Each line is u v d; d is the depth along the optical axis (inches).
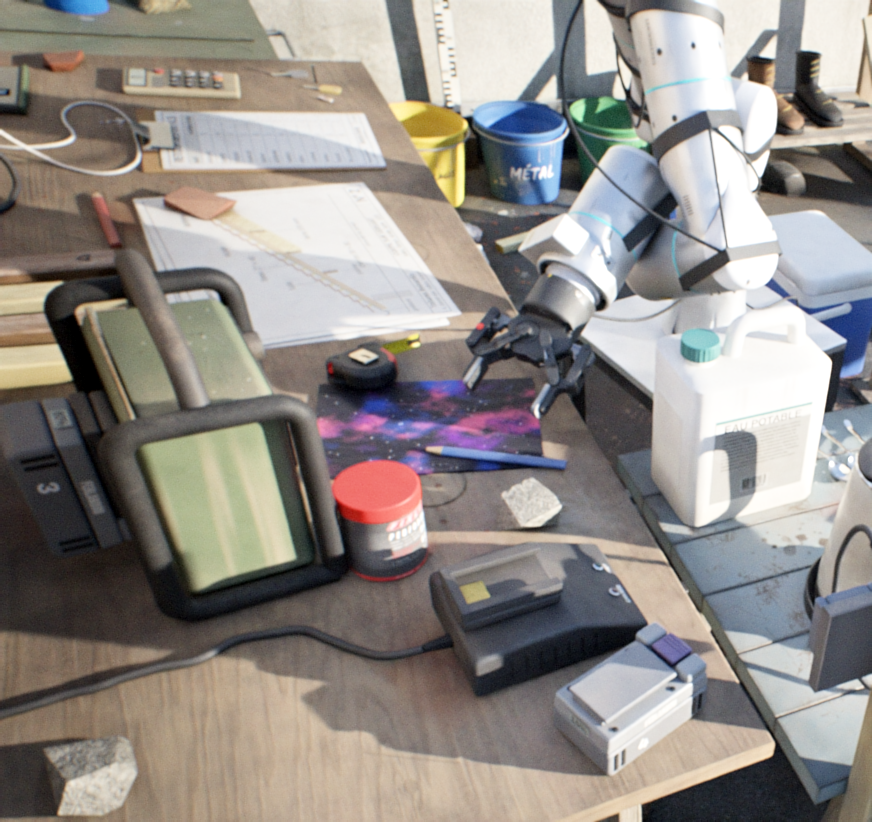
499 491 46.54
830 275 108.79
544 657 38.14
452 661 39.01
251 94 74.55
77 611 39.02
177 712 36.21
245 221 61.31
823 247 113.30
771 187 155.21
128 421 33.87
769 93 62.86
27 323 49.78
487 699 37.88
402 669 38.49
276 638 38.97
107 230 58.24
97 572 40.48
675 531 51.82
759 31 158.07
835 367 75.48
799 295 109.77
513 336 49.39
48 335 49.74
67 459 36.68
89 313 38.35
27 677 36.74
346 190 65.87
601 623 38.85
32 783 33.89
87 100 69.99
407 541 40.91
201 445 35.86
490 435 49.30
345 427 48.44
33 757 34.55
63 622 38.59
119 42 96.93
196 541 37.85
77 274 53.96
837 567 43.34
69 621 38.65
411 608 40.75
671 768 36.53
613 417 107.82
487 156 138.46
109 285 39.58
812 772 41.87
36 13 98.56
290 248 59.77
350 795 34.47
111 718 35.82
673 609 42.31
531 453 48.65
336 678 37.88
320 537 39.69
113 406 36.66
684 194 49.98
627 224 50.97
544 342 49.14
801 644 47.05
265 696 37.02
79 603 39.30
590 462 48.87
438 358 53.76
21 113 66.93
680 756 36.95
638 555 44.47
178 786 34.19
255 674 37.67
